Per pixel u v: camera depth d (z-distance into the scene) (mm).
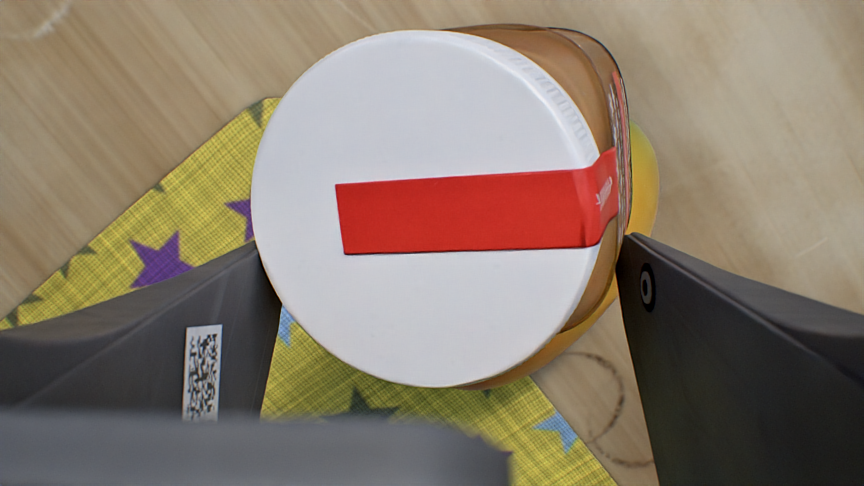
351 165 123
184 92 318
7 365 62
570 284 116
